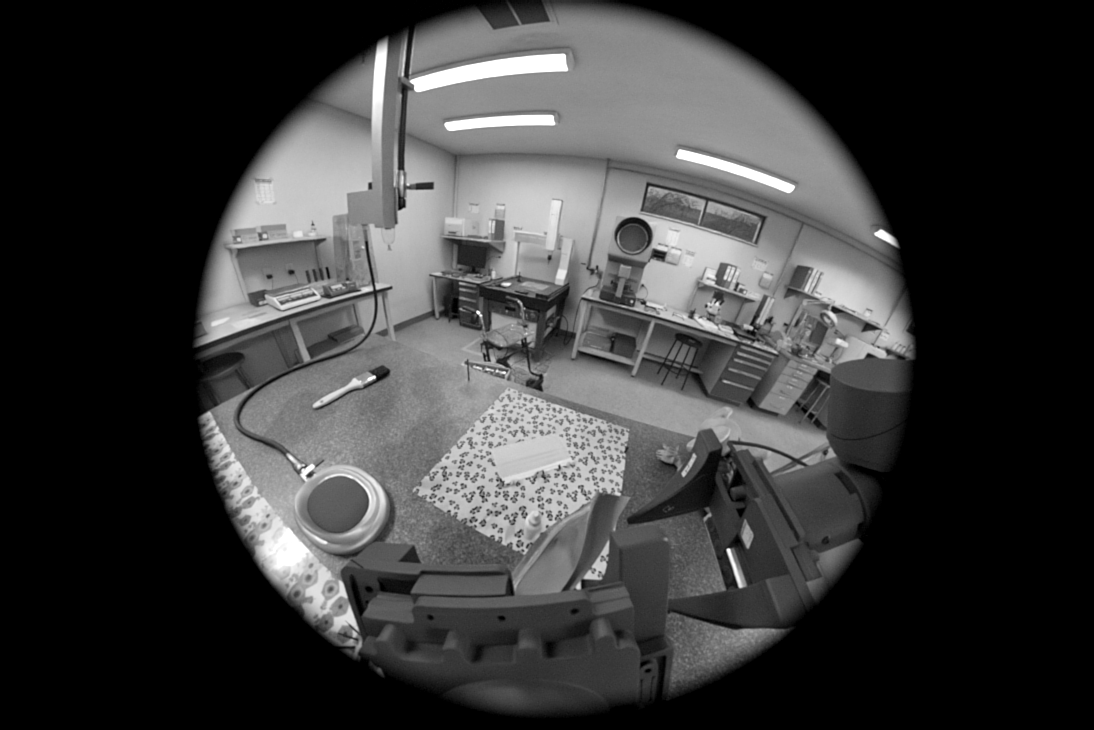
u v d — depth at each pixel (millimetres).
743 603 71
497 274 3434
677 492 154
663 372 3030
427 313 3348
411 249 2675
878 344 2029
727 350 2384
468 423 553
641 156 2008
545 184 2651
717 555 161
